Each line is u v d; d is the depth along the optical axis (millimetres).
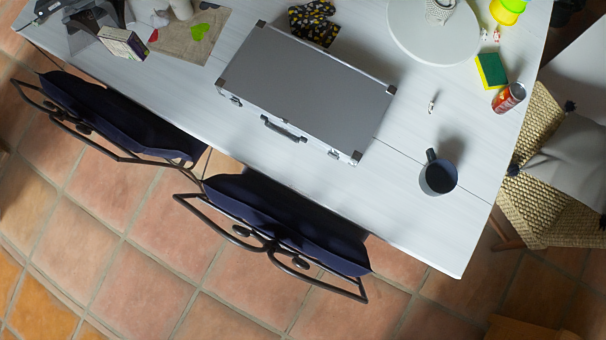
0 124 1831
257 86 958
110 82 1036
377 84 957
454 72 1035
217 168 1769
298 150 991
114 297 1646
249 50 979
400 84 1026
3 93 1871
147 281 1663
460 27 997
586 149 1072
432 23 987
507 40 1059
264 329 1620
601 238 926
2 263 1668
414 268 1670
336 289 772
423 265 1672
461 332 1602
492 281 1648
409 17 1002
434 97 1019
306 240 911
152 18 1031
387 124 1003
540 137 1318
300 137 967
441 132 998
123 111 990
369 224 951
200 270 1676
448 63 973
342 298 1647
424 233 945
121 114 980
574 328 1576
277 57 974
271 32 989
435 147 990
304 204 1270
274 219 907
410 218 953
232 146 994
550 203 1256
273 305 1643
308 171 980
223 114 1012
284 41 983
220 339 1610
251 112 1012
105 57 1054
